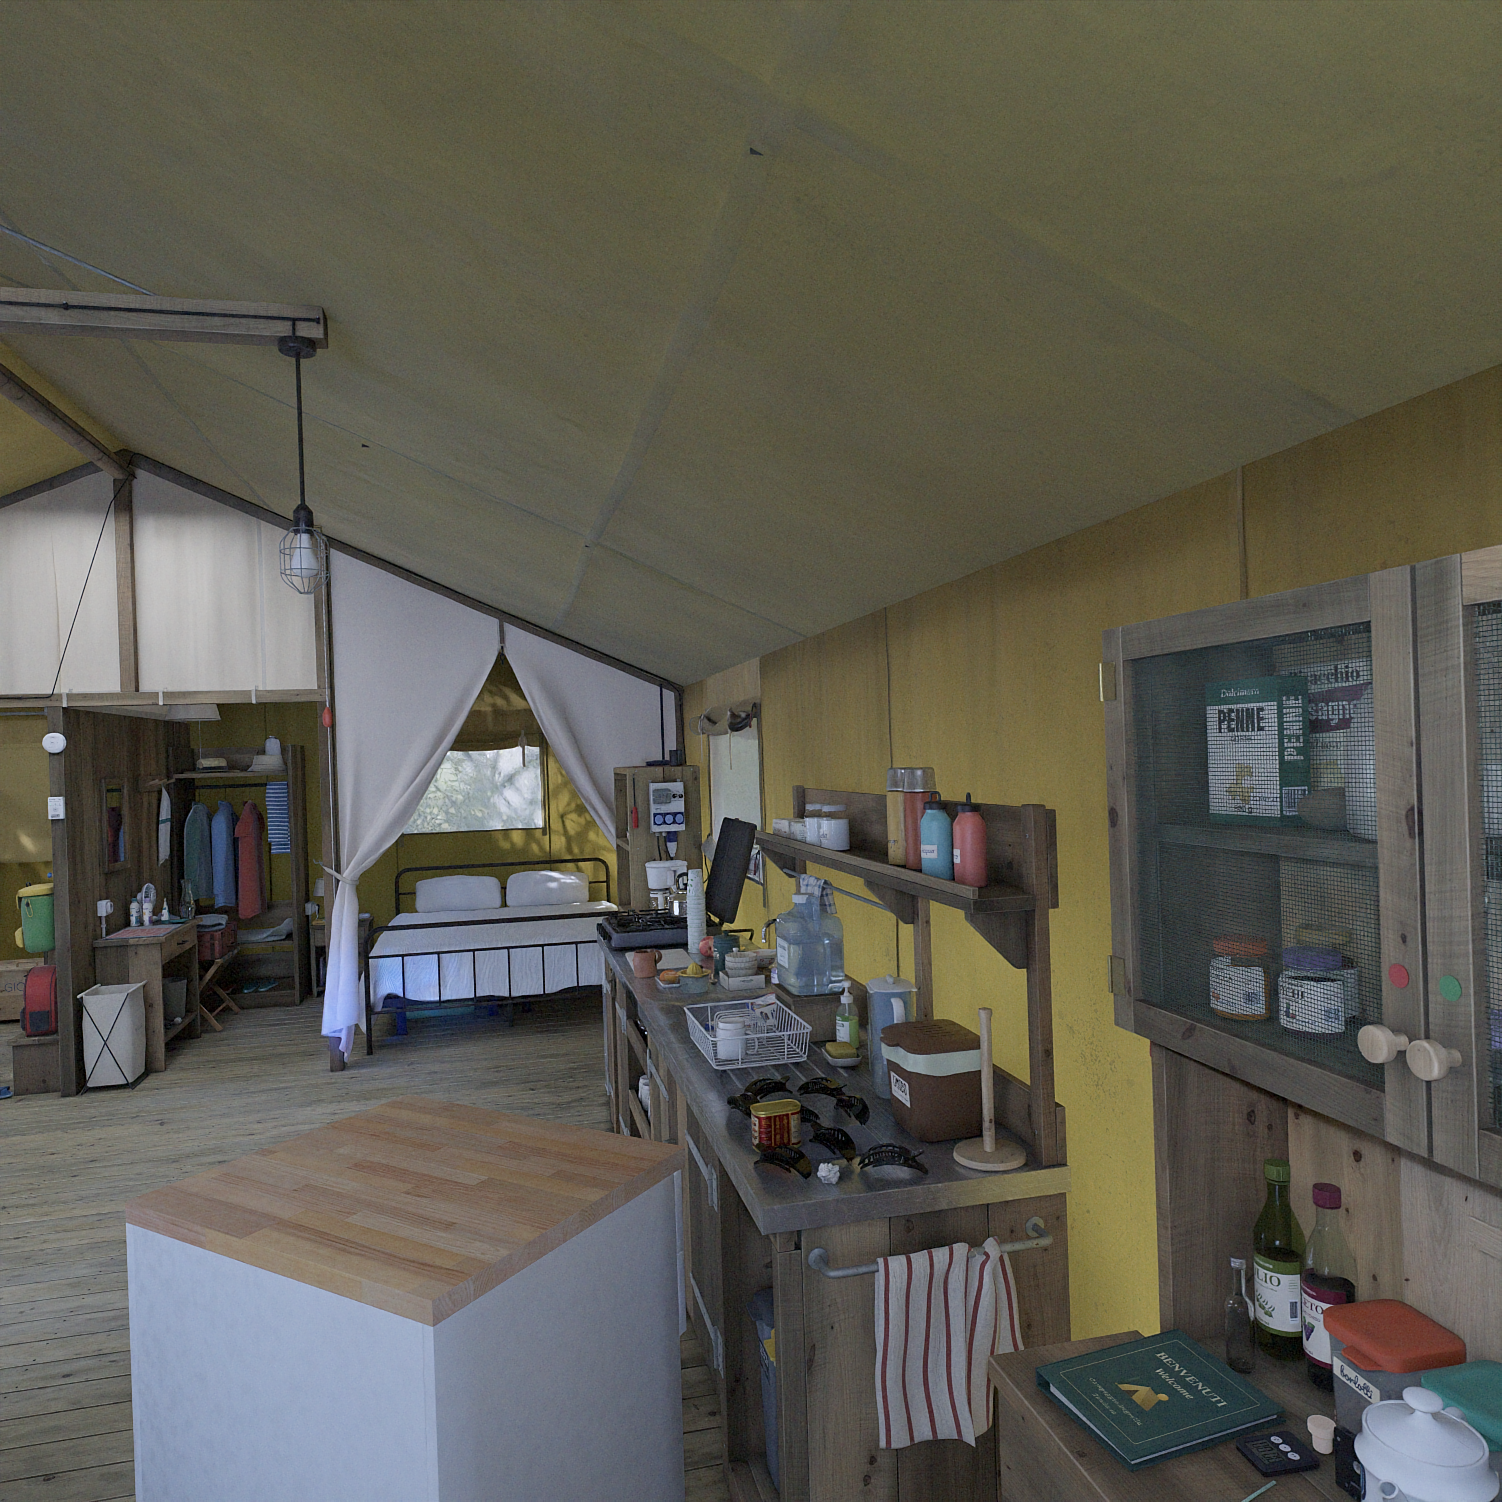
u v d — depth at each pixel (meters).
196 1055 6.302
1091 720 2.039
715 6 1.121
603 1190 1.861
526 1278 1.667
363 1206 1.827
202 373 3.480
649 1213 1.953
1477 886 0.903
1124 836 1.394
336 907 5.840
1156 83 1.003
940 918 2.765
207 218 2.089
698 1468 2.513
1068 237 1.259
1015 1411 1.345
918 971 2.596
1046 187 1.194
